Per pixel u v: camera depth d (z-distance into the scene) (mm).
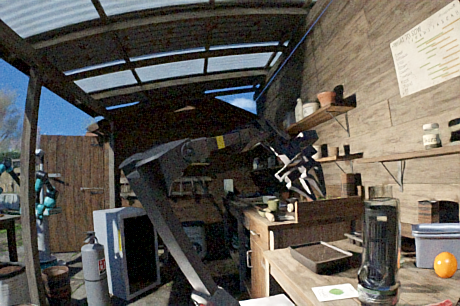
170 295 2080
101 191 3553
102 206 3535
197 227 3179
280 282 869
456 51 650
